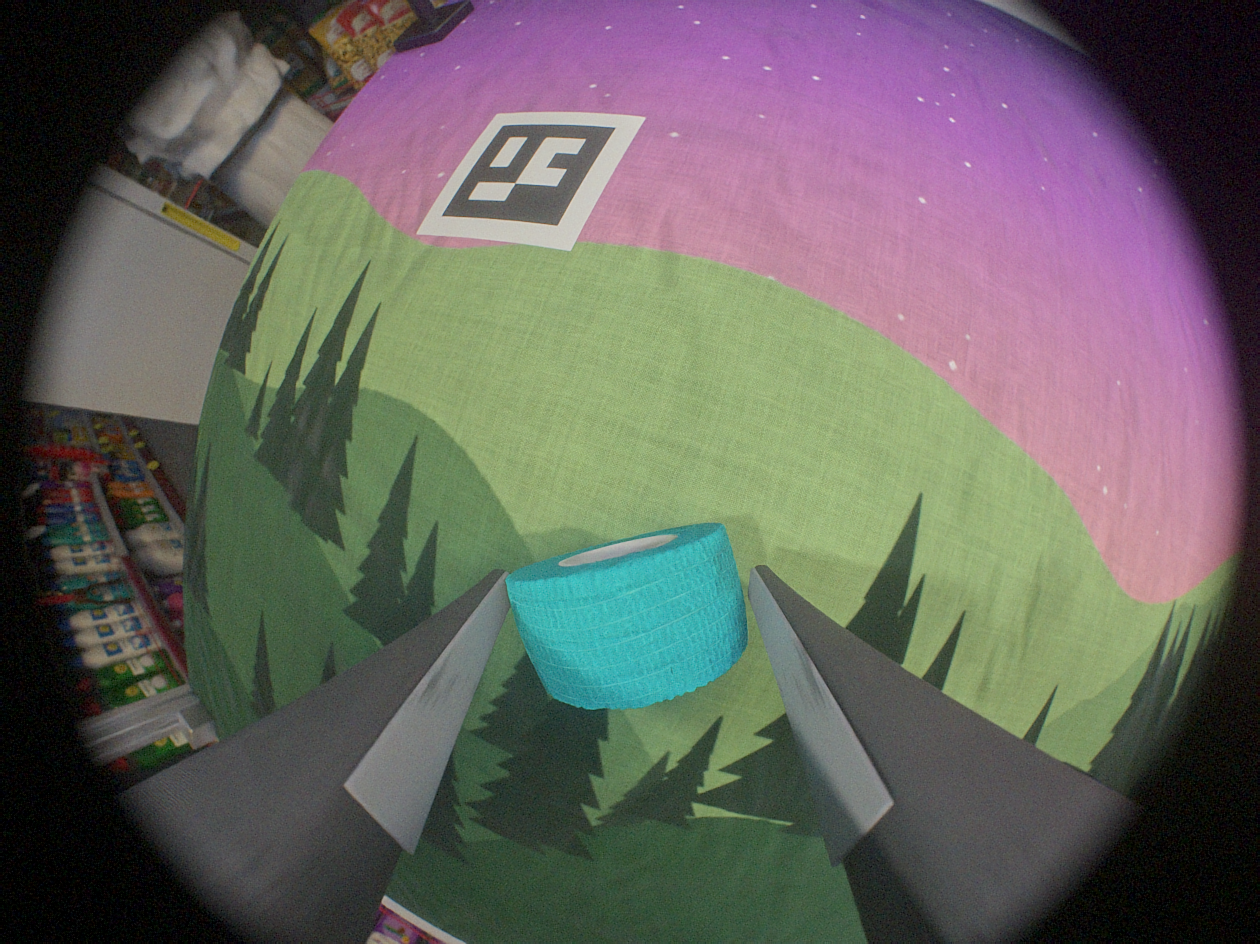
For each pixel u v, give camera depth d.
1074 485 0.105
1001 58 0.110
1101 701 0.091
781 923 0.110
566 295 0.141
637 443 0.135
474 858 0.136
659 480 0.133
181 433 1.250
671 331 0.135
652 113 0.142
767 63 0.135
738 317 0.132
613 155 0.143
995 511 0.113
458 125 0.160
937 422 0.119
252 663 0.165
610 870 0.126
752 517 0.128
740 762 0.122
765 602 0.083
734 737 0.124
